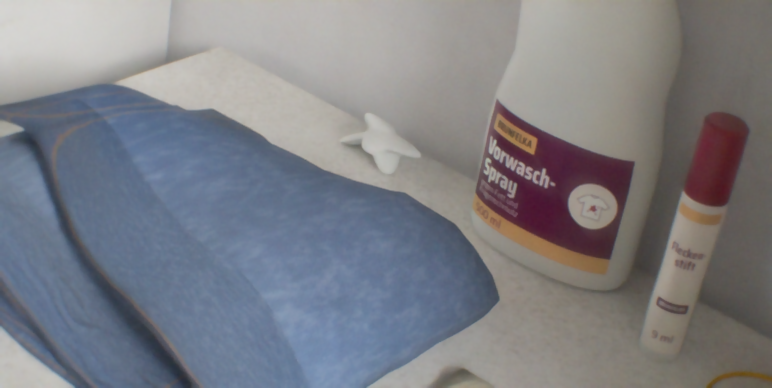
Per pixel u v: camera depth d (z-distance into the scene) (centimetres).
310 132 80.1
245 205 61.7
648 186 67.2
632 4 63.2
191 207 60.7
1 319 60.0
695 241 62.4
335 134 80.3
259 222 60.7
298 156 71.5
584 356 65.2
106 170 62.2
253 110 81.3
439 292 62.2
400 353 59.7
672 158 71.5
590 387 63.2
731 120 60.7
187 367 53.4
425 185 76.9
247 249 58.6
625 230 68.1
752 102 67.5
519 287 69.5
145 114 66.9
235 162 64.9
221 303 55.7
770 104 66.9
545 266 70.1
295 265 58.7
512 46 75.8
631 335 67.3
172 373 56.3
